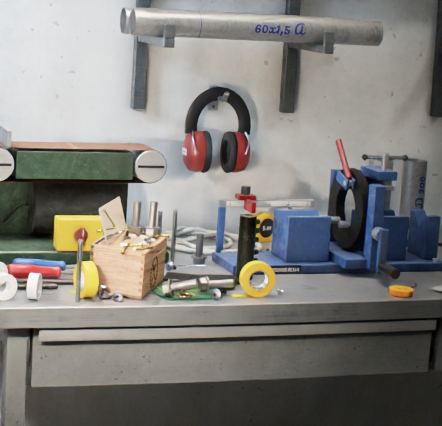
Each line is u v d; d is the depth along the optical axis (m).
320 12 3.066
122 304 2.362
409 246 2.840
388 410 3.256
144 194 3.024
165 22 2.763
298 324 2.452
